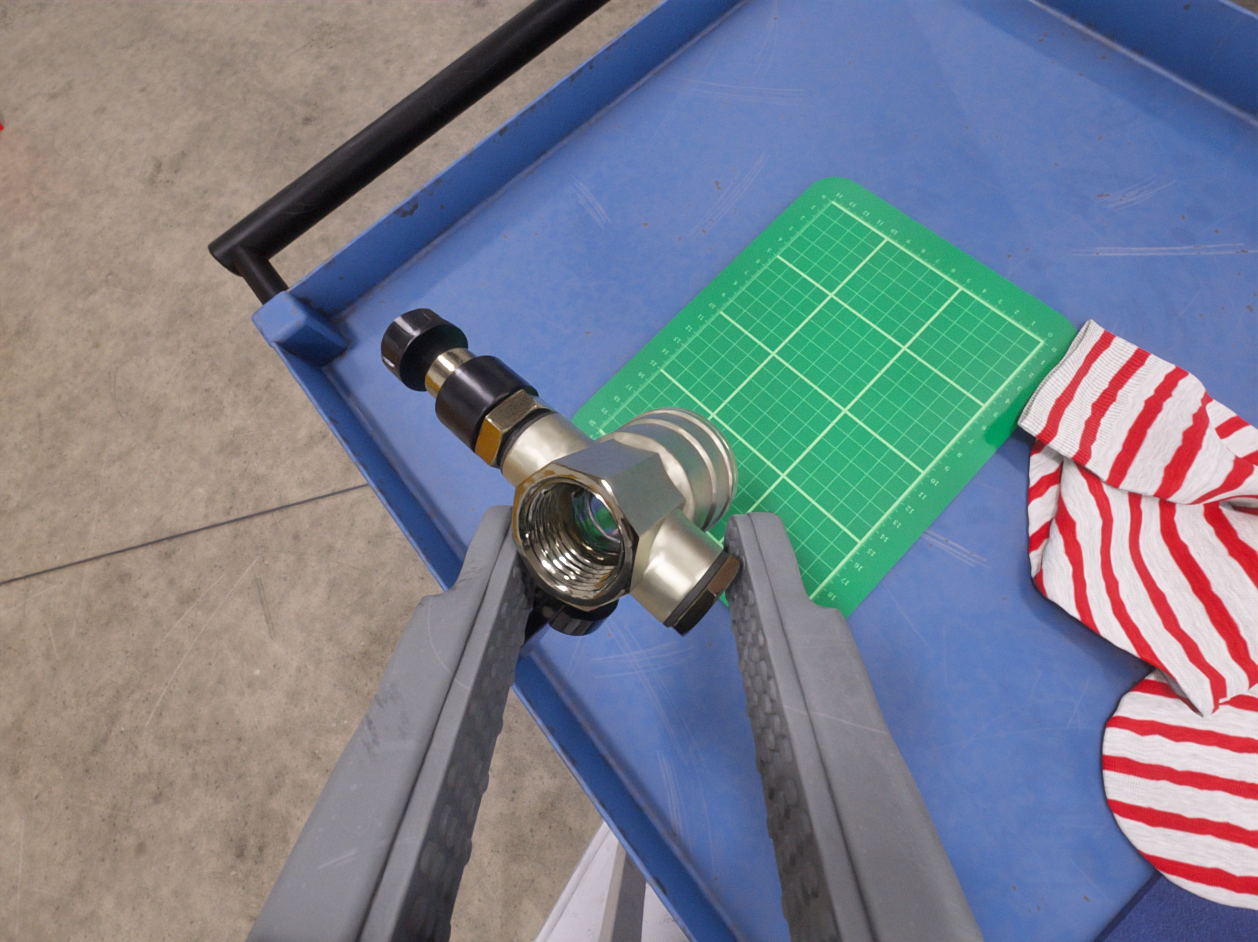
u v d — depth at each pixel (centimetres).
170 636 115.0
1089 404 22.7
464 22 156.0
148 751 108.8
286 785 103.9
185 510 122.9
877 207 26.7
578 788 97.7
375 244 27.0
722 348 25.6
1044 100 27.5
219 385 131.3
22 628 119.6
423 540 22.3
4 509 128.8
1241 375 22.7
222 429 127.7
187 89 162.2
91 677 114.6
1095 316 24.2
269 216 28.3
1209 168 25.5
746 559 8.5
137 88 165.0
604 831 77.6
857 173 27.7
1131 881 18.6
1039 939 18.4
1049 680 20.5
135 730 110.3
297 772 104.3
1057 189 26.1
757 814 20.4
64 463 130.4
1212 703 18.2
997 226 25.9
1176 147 26.0
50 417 134.6
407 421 26.8
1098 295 24.4
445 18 157.4
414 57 154.5
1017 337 24.1
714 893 19.9
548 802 97.7
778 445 24.0
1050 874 18.9
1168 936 17.9
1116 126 26.6
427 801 5.3
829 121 28.8
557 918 75.3
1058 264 25.0
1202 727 19.3
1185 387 22.1
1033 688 20.5
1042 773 19.7
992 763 20.0
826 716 6.1
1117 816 19.0
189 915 99.6
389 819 5.1
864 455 23.4
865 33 30.1
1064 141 26.8
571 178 29.7
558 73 146.2
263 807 103.2
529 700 19.5
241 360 132.5
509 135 27.6
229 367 132.4
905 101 28.5
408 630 7.1
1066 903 18.6
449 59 152.6
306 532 117.9
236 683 110.5
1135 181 25.7
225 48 165.3
